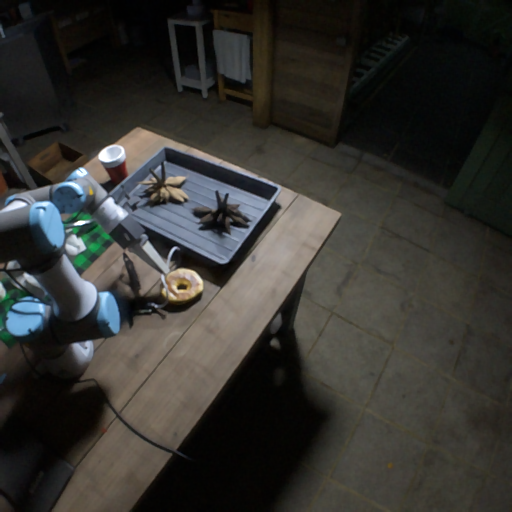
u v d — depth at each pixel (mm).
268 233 929
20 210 397
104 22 3487
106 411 644
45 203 411
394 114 2817
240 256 884
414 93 3121
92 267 860
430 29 4524
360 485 1187
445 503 1108
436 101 3050
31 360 700
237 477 1219
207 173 1069
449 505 1100
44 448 575
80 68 3580
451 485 1151
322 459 1259
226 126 2631
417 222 2032
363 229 1990
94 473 566
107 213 691
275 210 981
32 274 439
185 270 825
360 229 1989
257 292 820
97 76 3378
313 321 1639
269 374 1484
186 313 786
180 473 1222
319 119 2341
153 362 714
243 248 899
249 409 1390
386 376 1465
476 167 1809
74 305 524
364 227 1999
